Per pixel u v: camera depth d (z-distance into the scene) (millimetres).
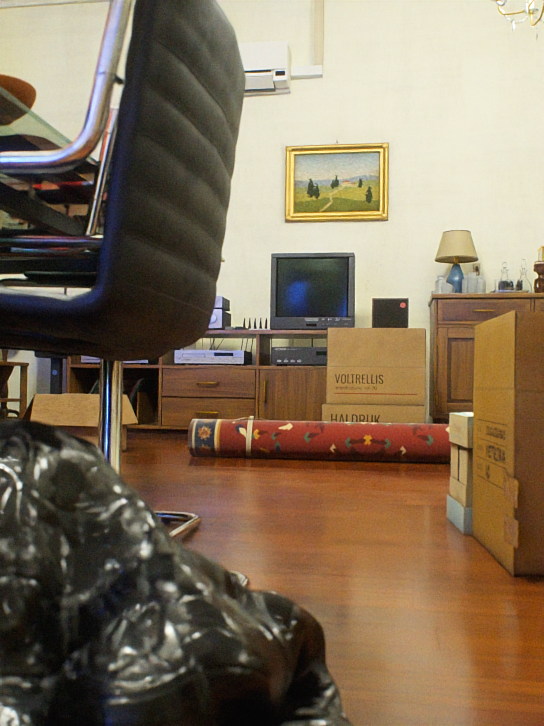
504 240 5185
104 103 843
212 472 2998
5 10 5792
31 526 657
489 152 5215
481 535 1673
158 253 929
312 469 3153
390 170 5315
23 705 554
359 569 1441
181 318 1050
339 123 5378
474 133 5233
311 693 821
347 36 5385
